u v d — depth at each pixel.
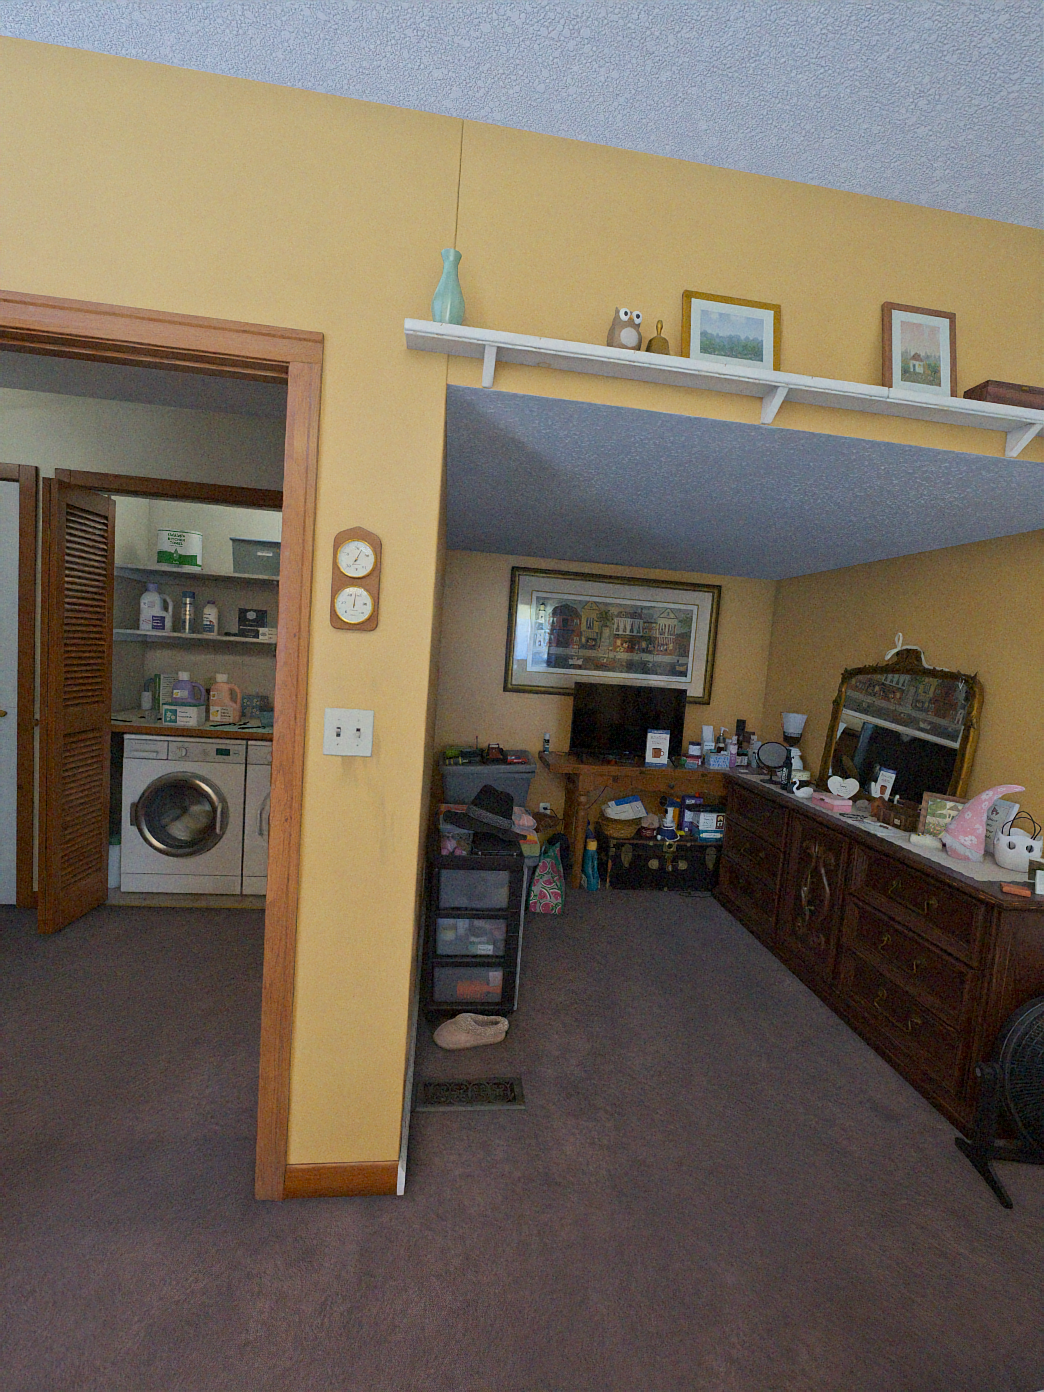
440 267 1.374
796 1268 1.427
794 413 1.507
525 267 1.397
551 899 3.265
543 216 1.392
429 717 1.865
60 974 2.384
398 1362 1.181
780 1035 2.340
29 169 1.256
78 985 2.321
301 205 1.326
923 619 2.800
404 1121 1.684
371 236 1.350
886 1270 1.437
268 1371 1.150
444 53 1.204
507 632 3.862
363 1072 1.518
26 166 1.255
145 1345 1.176
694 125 1.325
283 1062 1.472
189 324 1.306
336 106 1.318
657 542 3.095
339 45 1.203
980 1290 1.404
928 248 1.513
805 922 2.789
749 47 1.147
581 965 2.760
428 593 1.434
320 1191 1.516
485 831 2.190
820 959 2.687
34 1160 1.560
